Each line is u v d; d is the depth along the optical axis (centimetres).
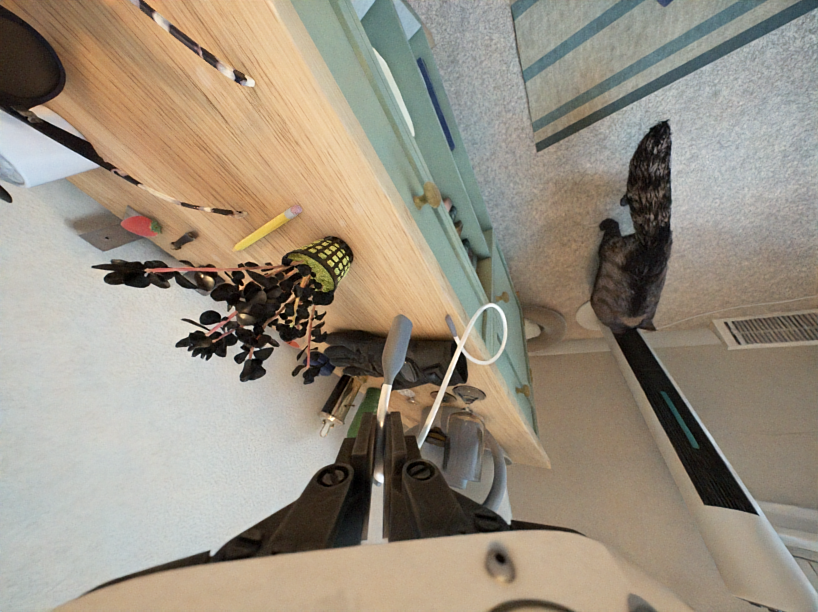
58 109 17.9
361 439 7.9
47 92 15.4
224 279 30.6
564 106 60.7
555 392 110.1
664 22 47.9
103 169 21.5
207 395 31.0
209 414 30.8
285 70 12.2
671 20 47.5
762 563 42.8
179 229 25.1
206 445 29.9
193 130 16.2
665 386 70.3
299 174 16.5
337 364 36.0
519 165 73.3
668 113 57.1
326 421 37.7
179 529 26.4
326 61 15.9
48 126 15.4
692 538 63.1
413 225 18.6
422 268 19.9
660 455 77.6
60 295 23.2
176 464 27.3
